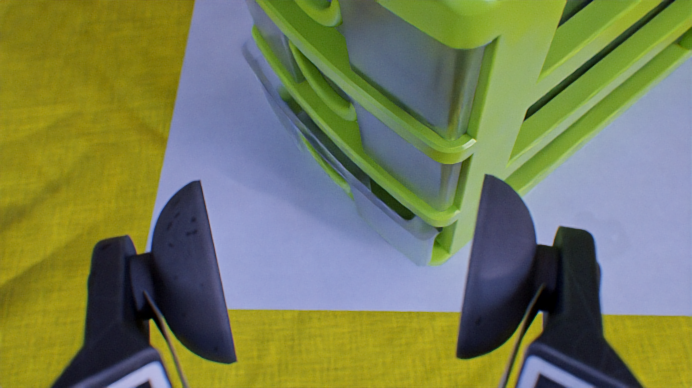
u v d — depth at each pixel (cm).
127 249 11.1
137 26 34.8
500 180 11.3
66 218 29.4
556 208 27.0
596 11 16.8
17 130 32.2
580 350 8.5
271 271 27.0
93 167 30.7
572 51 16.2
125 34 34.6
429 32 12.0
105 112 32.2
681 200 26.6
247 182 29.3
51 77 33.7
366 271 26.6
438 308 25.5
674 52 28.4
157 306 11.0
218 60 33.0
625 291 25.0
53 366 26.1
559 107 21.6
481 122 15.2
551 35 13.9
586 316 9.0
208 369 25.4
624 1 16.8
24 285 28.0
